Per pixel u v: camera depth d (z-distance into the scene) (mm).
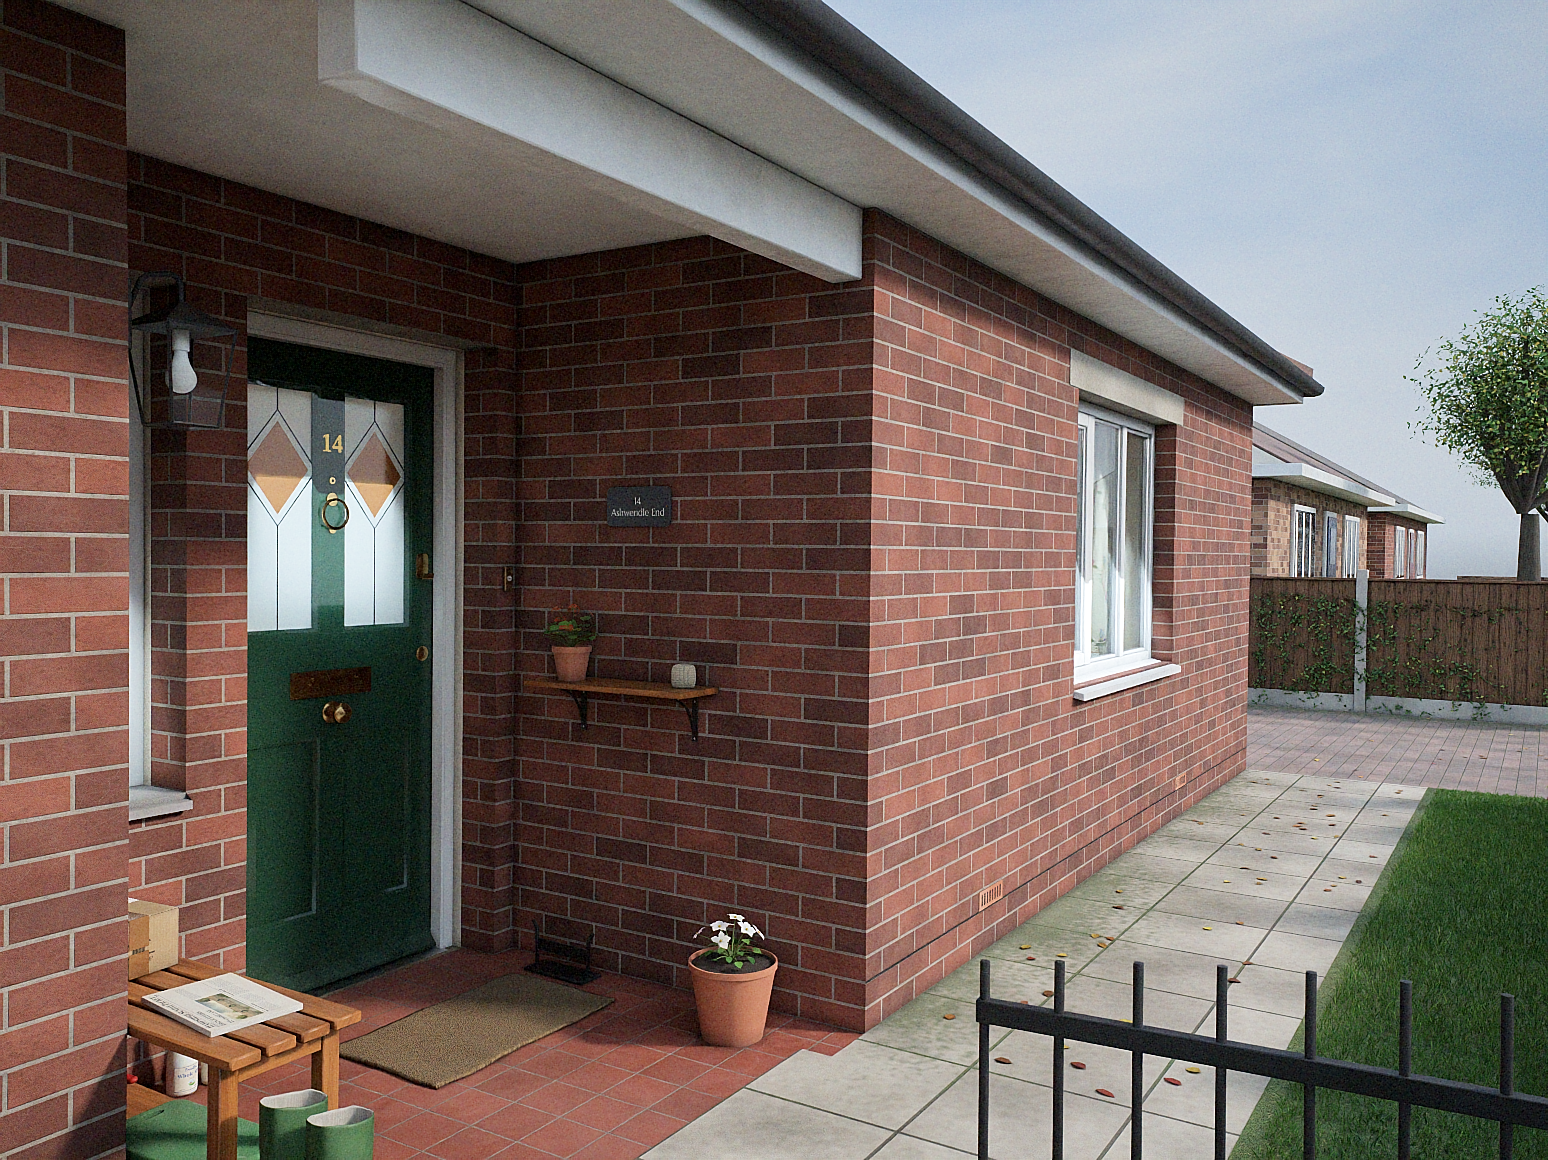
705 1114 3094
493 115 2336
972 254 4126
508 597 4311
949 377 4035
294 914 3913
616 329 4081
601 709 4137
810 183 3333
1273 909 4953
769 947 3795
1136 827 6013
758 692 3804
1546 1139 2990
